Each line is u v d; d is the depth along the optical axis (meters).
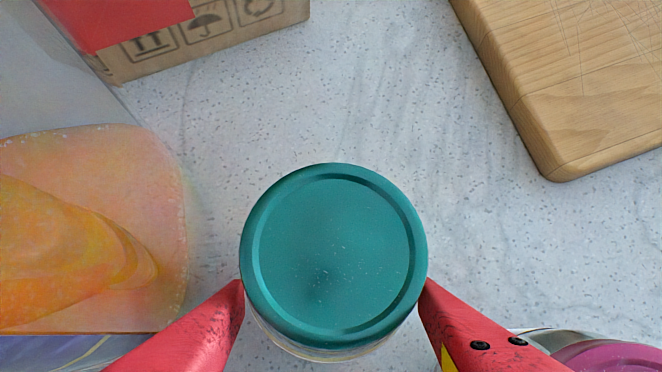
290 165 0.256
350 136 0.263
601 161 0.240
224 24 0.254
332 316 0.140
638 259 0.247
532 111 0.247
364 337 0.137
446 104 0.270
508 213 0.252
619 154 0.241
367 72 0.275
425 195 0.254
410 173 0.257
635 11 0.267
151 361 0.108
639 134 0.244
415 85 0.273
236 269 0.239
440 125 0.266
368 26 0.284
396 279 0.144
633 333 0.236
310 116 0.265
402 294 0.142
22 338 0.090
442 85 0.274
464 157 0.261
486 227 0.250
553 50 0.258
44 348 0.102
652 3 0.269
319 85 0.271
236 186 0.252
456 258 0.244
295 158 0.258
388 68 0.276
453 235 0.248
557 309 0.238
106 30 0.223
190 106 0.265
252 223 0.146
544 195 0.256
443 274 0.242
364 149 0.260
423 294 0.156
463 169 0.259
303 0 0.264
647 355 0.128
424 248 0.146
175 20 0.235
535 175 0.259
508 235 0.249
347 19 0.285
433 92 0.272
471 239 0.248
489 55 0.266
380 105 0.269
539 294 0.240
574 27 0.262
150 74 0.270
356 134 0.263
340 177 0.152
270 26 0.273
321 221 0.148
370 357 0.229
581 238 0.250
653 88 0.253
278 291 0.142
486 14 0.263
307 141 0.261
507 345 0.114
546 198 0.256
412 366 0.228
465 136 0.265
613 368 0.128
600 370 0.127
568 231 0.251
